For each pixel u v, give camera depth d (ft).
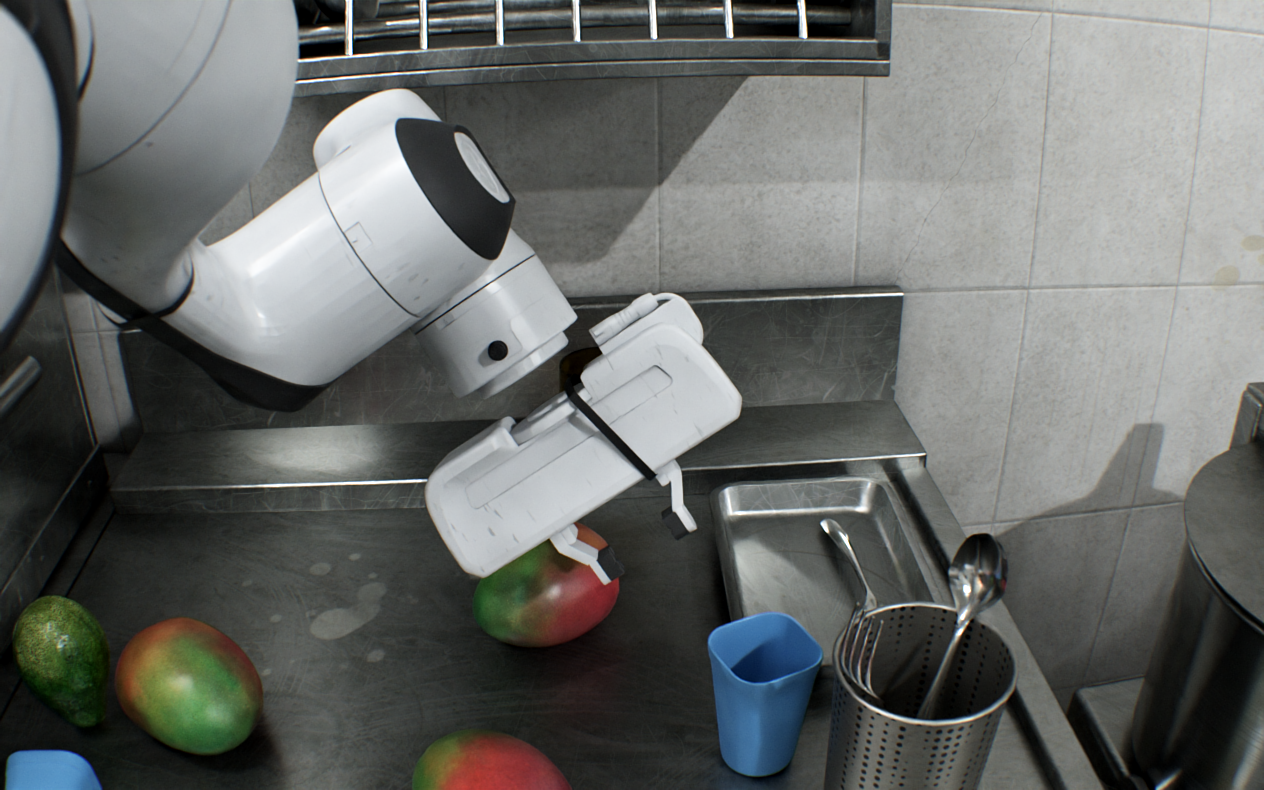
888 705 2.223
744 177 3.379
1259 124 3.394
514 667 2.595
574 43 2.203
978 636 2.061
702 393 2.083
